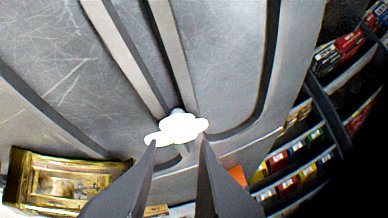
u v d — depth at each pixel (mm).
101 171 213
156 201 460
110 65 150
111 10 121
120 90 165
